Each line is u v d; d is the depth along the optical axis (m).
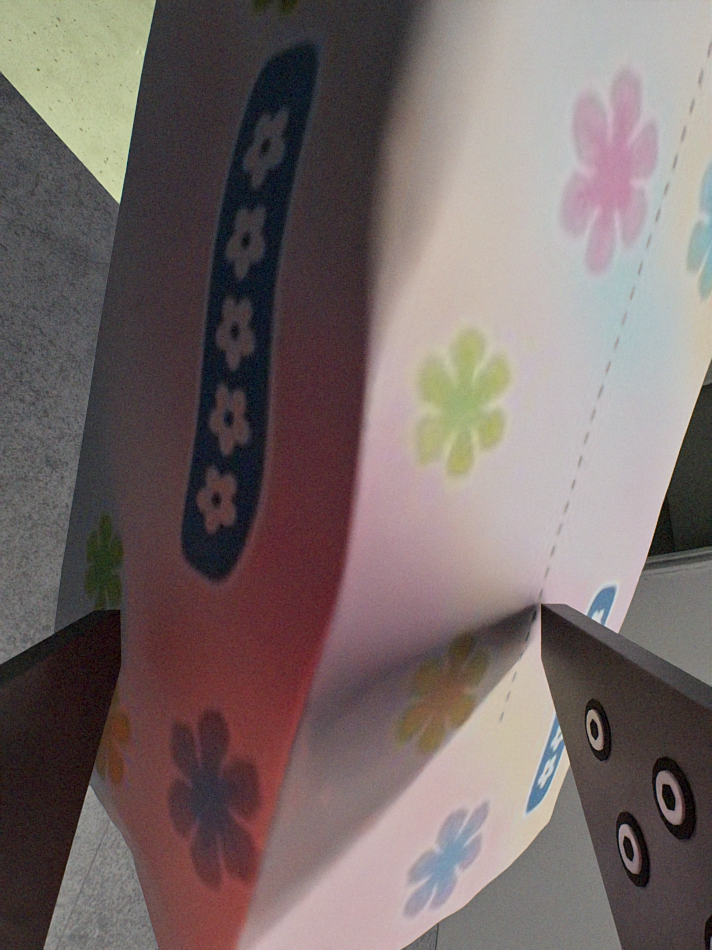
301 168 0.077
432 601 0.089
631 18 0.079
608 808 0.084
